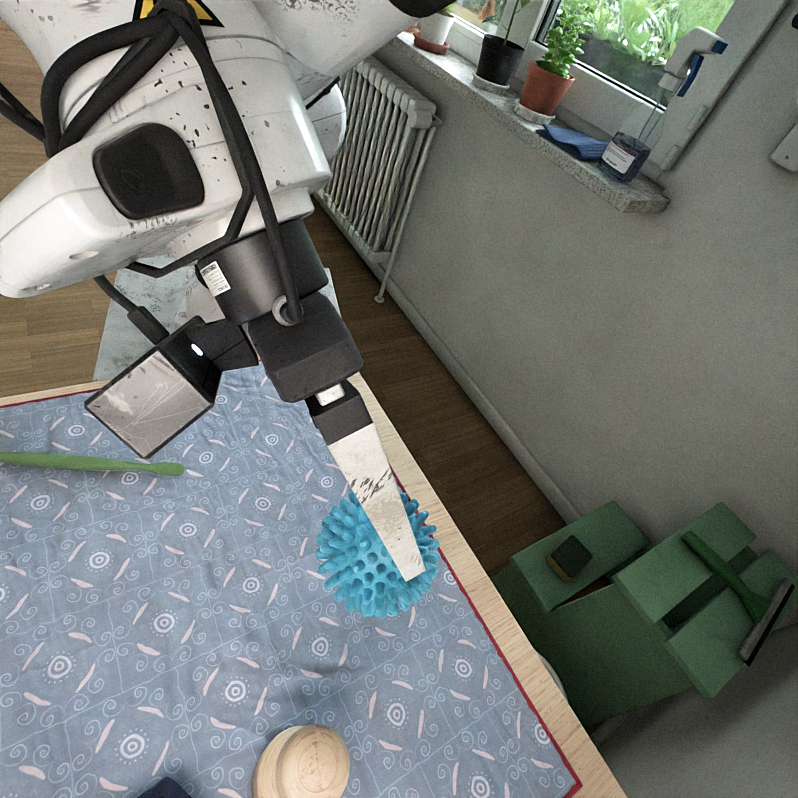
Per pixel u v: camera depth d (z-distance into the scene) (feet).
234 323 0.630
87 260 0.429
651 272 3.493
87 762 0.910
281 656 1.116
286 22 0.638
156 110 0.425
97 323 4.829
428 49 4.489
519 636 1.305
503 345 4.956
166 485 1.325
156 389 0.469
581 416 4.305
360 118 5.691
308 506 1.397
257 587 1.206
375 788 0.998
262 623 1.152
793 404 2.927
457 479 4.706
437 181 5.286
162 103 0.430
